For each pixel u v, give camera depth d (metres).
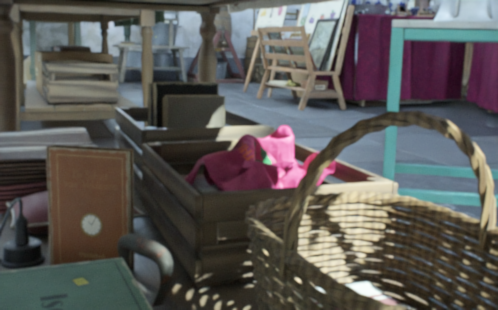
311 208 0.852
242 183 1.037
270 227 0.822
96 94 3.020
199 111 1.528
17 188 1.263
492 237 0.721
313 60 4.712
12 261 0.973
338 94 4.760
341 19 4.737
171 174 1.027
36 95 3.404
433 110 4.956
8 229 1.170
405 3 5.572
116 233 0.948
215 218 0.893
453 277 0.776
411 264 0.844
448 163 2.731
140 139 1.373
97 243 0.957
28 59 6.145
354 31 4.902
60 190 0.953
